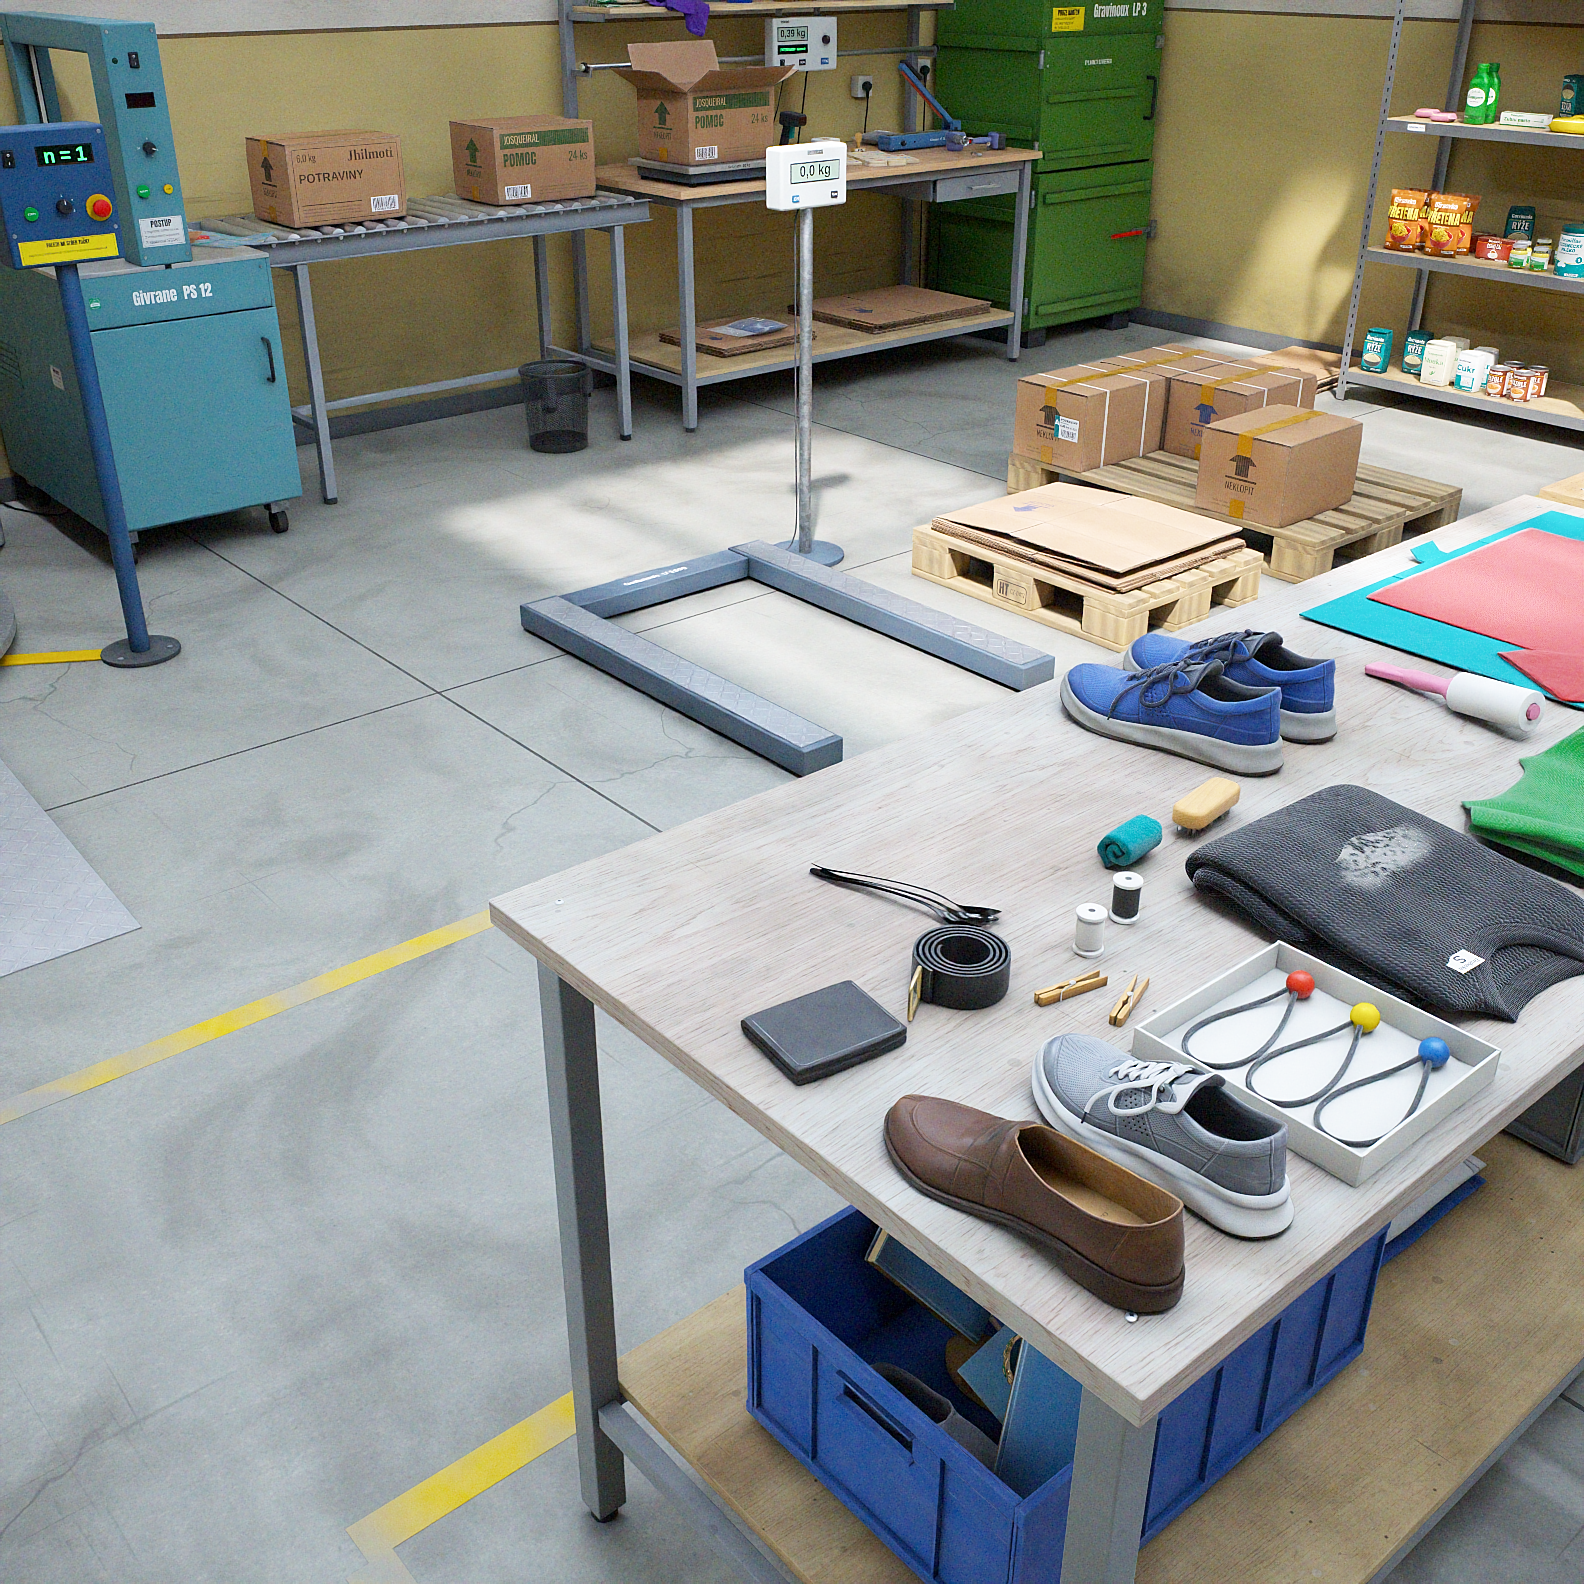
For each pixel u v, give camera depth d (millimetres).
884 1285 1903
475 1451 2052
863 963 1489
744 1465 1773
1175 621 4447
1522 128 5912
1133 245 7677
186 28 5318
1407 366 6585
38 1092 2685
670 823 3502
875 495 5548
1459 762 1853
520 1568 1906
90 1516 1968
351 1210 2440
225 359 4808
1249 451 4781
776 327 6664
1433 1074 1341
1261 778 1817
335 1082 2711
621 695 4089
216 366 4798
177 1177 2504
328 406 5601
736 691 3922
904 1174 1229
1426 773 1828
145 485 4785
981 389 6841
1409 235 6325
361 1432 2079
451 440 6139
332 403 5607
